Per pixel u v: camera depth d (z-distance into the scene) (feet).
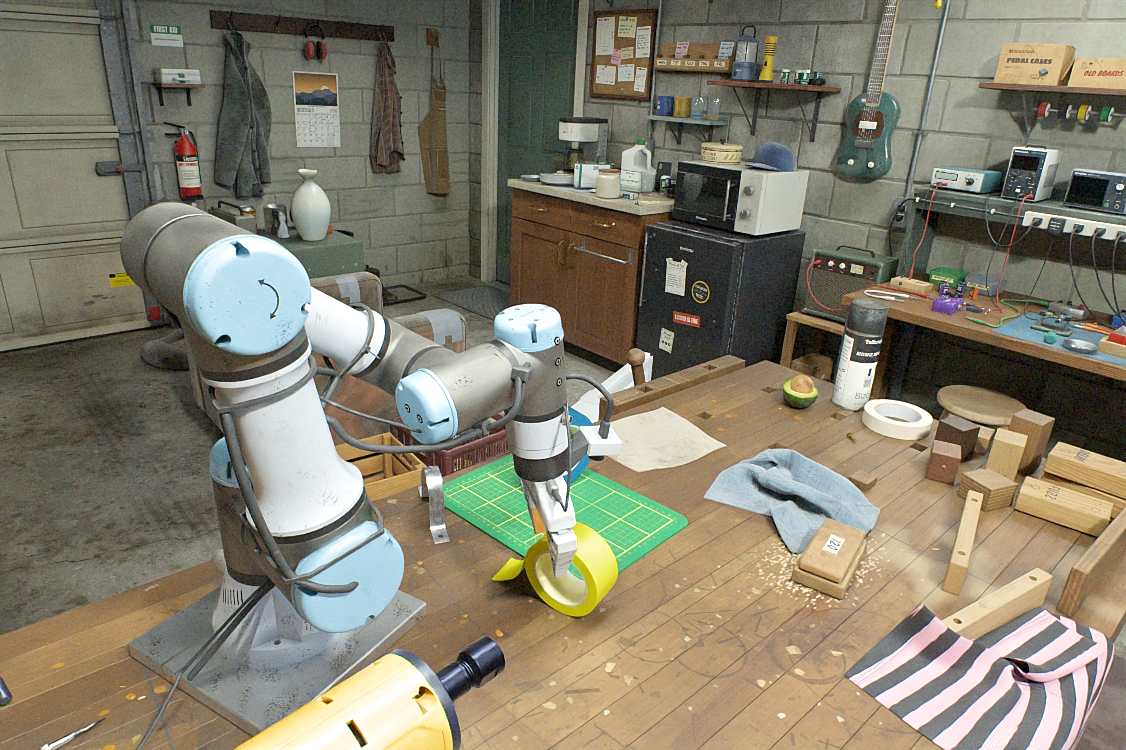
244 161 13.299
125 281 12.987
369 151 15.421
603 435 2.416
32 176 11.599
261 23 13.179
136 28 11.985
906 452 3.947
